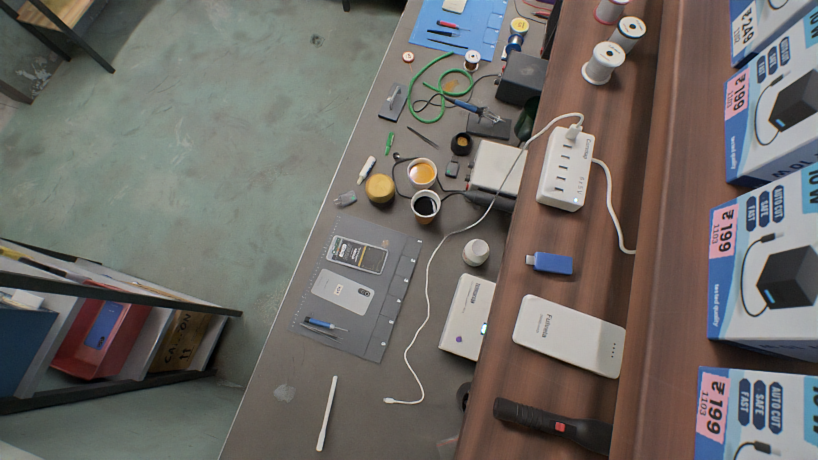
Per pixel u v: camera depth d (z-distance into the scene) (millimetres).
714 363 137
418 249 954
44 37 1953
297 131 1965
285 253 1756
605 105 552
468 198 882
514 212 504
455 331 821
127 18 2217
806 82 131
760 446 104
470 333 820
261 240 1776
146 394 1126
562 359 427
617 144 531
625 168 519
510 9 1215
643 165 521
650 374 136
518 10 1213
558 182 481
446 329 826
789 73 139
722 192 159
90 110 2008
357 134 1064
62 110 2009
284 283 1711
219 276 1721
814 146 127
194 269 1731
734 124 163
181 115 1997
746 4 179
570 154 494
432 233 971
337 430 825
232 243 1771
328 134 1960
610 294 464
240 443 816
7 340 729
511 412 399
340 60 2113
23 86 1962
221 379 1571
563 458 407
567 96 557
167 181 1873
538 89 1001
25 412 787
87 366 1099
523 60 1031
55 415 819
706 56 182
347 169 1029
